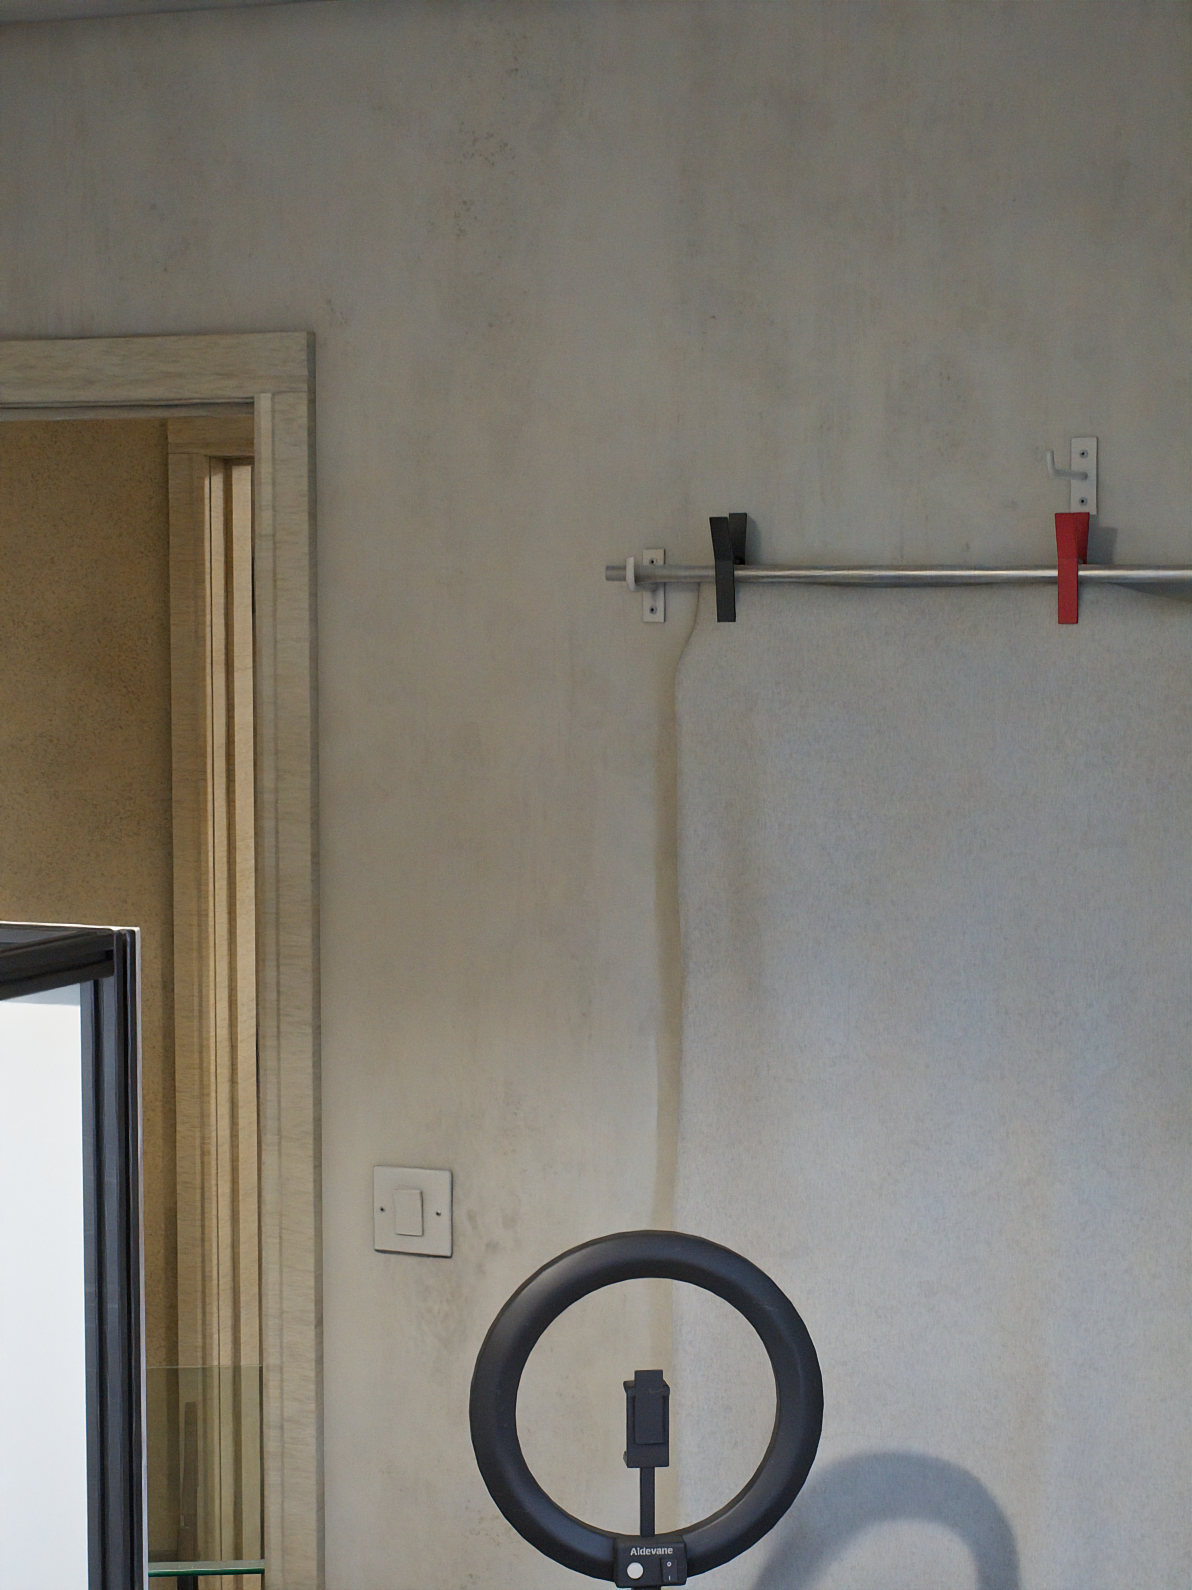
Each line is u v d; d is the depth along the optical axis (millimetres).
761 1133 3078
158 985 5243
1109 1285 2975
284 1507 3353
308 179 3260
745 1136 3092
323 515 3279
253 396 3285
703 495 3122
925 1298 3034
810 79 3052
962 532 3026
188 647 5158
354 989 3303
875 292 3042
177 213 3320
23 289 3395
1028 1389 2997
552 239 3164
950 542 3031
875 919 3035
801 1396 2741
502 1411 2712
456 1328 3284
